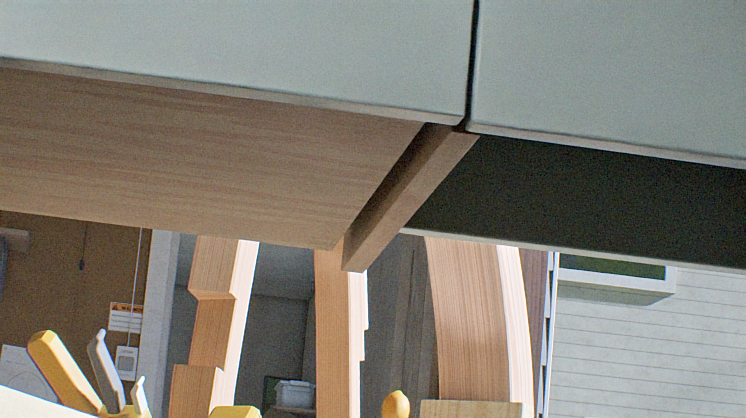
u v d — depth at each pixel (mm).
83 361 6599
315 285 2478
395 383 6940
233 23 947
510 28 974
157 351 6642
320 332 2472
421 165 1053
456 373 2187
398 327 6988
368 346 7438
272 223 1245
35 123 1058
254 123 1023
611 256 1379
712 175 1398
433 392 6595
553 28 978
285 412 10037
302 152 1071
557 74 973
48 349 2021
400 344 6975
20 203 1252
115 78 943
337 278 2466
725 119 984
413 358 6812
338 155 1071
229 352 2124
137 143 1081
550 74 972
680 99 982
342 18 958
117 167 1138
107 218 1272
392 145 1042
